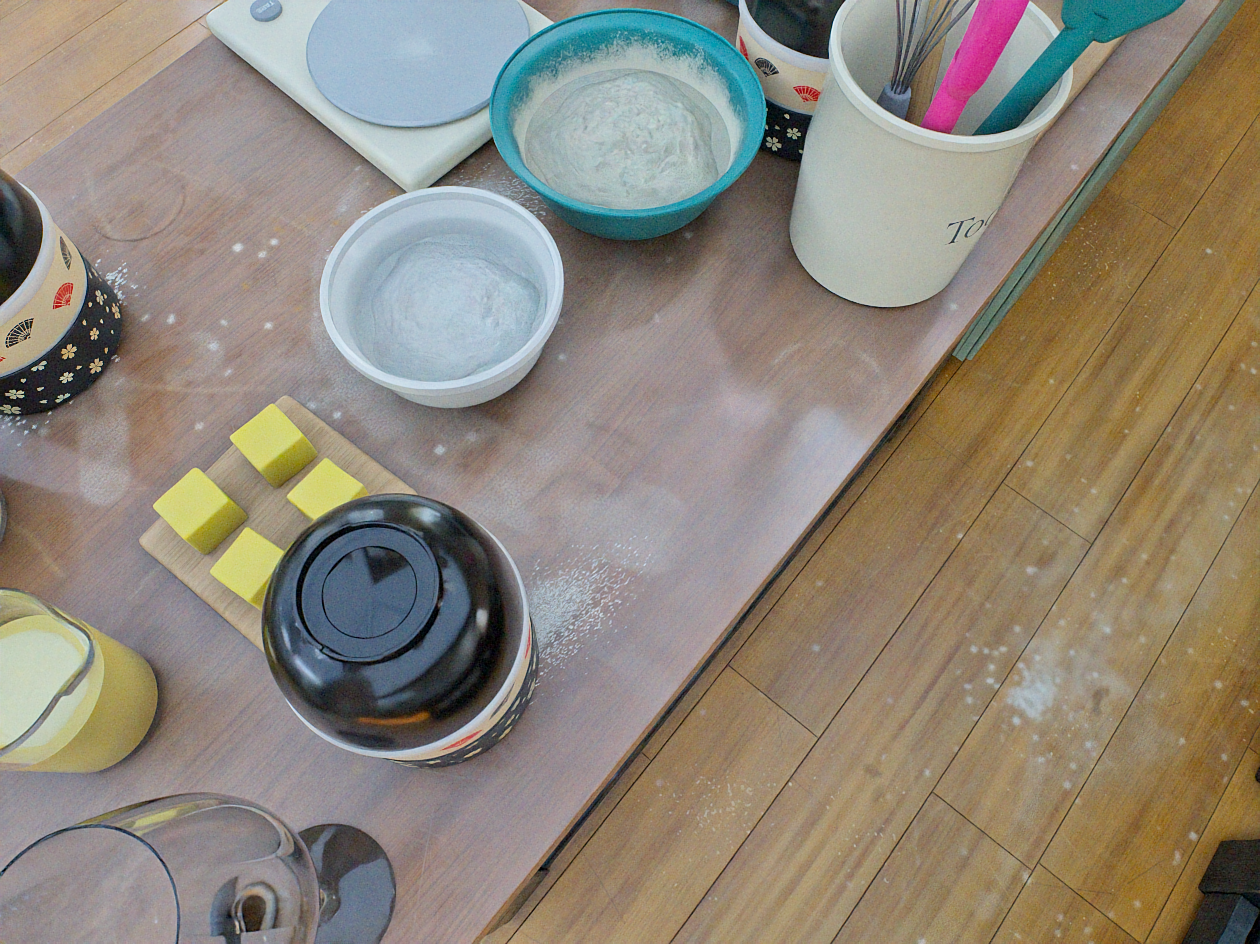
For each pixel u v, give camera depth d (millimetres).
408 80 614
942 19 457
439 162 599
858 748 1383
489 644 366
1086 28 418
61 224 601
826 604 1474
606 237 566
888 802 1352
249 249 594
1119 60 676
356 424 543
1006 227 610
